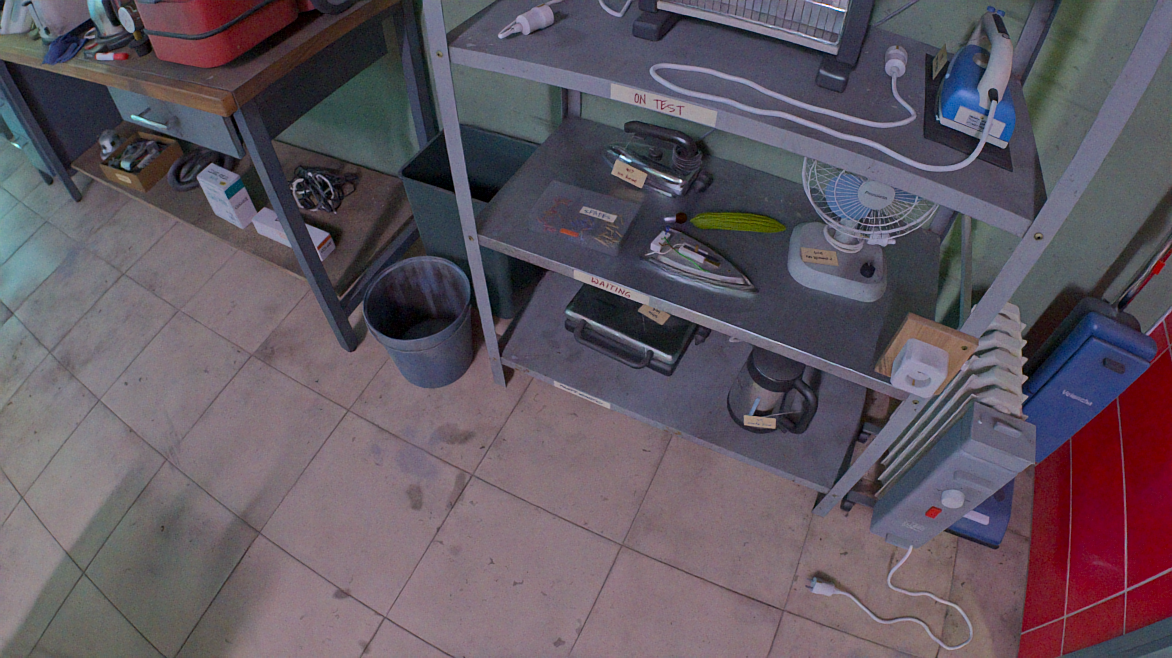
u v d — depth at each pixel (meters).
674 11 0.838
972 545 1.311
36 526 1.237
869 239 1.012
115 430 1.452
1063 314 1.172
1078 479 1.189
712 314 1.044
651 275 1.098
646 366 1.452
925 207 1.178
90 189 2.163
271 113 1.123
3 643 1.017
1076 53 0.799
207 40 0.895
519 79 1.415
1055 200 0.595
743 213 1.155
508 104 1.490
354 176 1.848
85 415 1.473
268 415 1.517
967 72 0.705
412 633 1.195
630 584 1.280
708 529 1.362
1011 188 0.671
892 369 0.877
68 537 1.234
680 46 0.849
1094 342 0.902
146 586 1.189
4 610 1.072
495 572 1.289
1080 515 1.122
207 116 1.046
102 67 1.067
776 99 0.763
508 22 0.895
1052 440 1.117
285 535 1.312
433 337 1.382
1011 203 0.652
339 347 1.665
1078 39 0.781
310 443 1.472
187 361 1.615
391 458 1.457
